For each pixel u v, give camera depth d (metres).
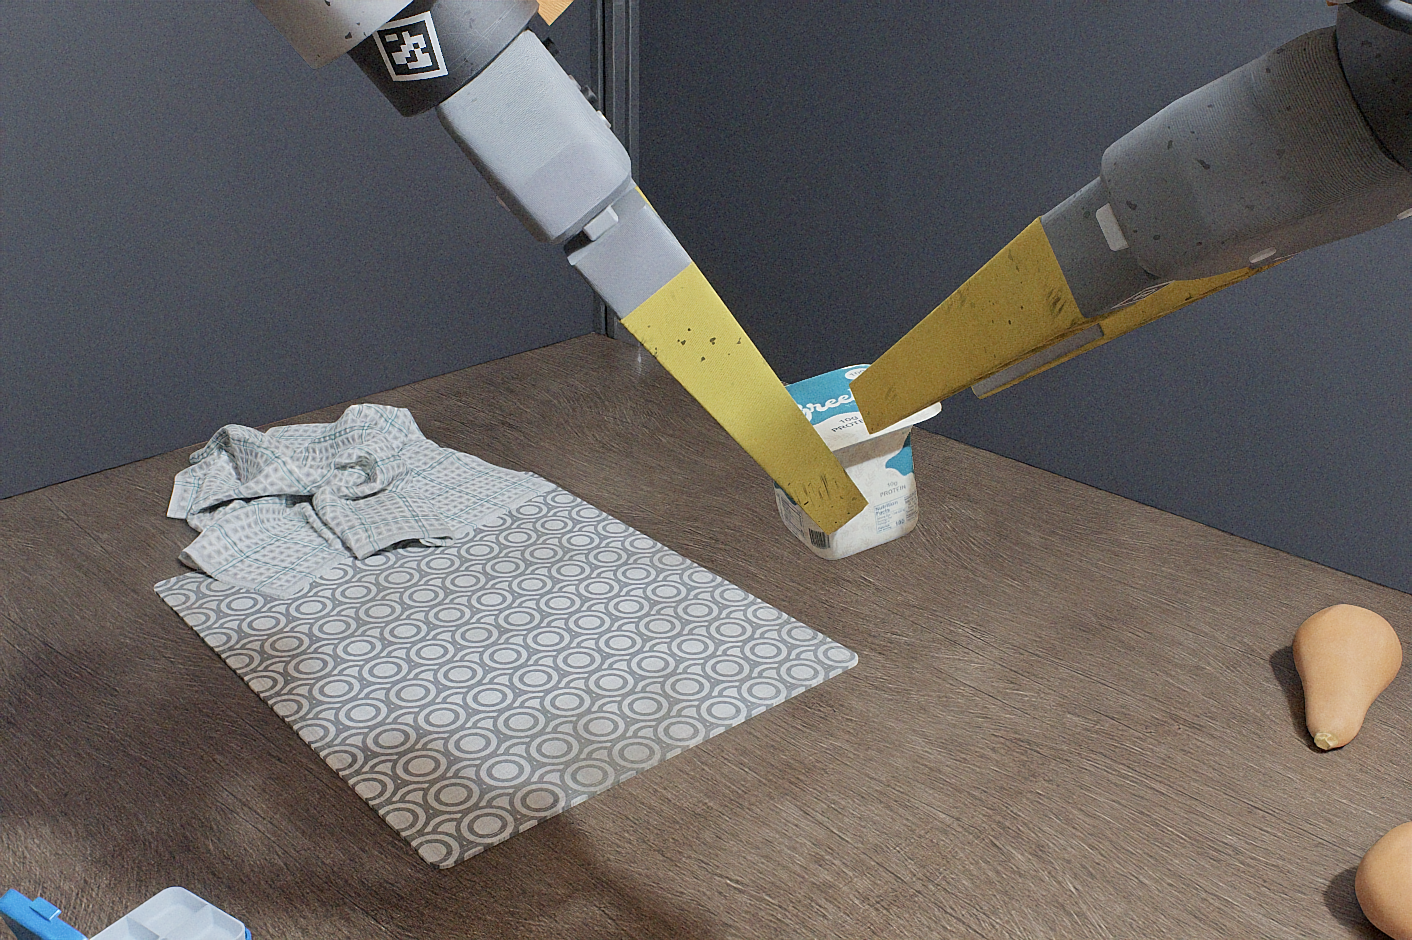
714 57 1.445
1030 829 0.814
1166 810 0.834
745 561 1.120
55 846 0.781
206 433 1.319
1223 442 1.167
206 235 1.257
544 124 0.369
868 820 0.818
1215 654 1.002
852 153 1.354
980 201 1.267
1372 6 0.223
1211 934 0.737
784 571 1.105
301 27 0.363
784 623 1.023
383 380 1.452
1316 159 0.270
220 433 1.215
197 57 1.200
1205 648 1.010
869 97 1.320
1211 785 0.858
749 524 1.183
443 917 0.735
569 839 0.796
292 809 0.816
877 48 1.297
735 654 0.981
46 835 0.789
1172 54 1.101
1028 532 1.181
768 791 0.842
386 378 1.454
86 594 1.046
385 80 0.381
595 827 0.807
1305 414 1.110
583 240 0.388
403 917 0.735
